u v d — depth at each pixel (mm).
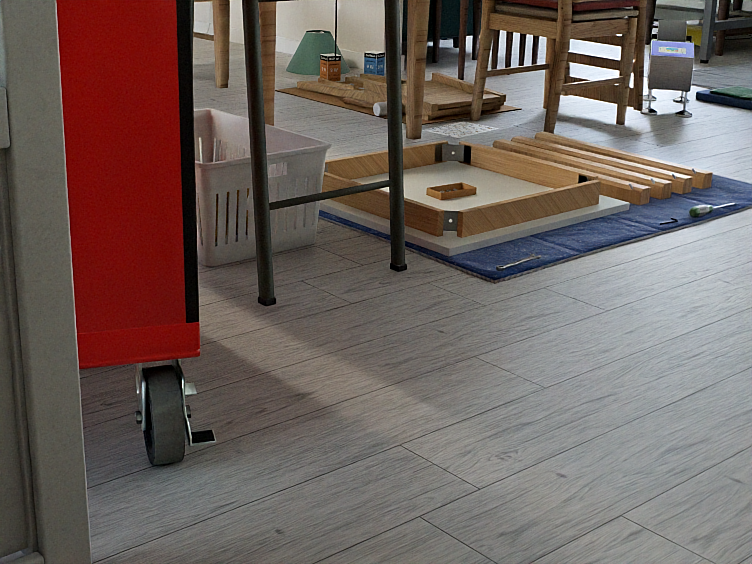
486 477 1872
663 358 2359
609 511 1779
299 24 6106
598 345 2417
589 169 3723
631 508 1789
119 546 1651
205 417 2050
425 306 2610
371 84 4792
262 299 2585
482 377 2247
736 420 2094
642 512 1779
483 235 3052
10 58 1279
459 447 1968
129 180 1668
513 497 1813
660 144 4299
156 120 1653
